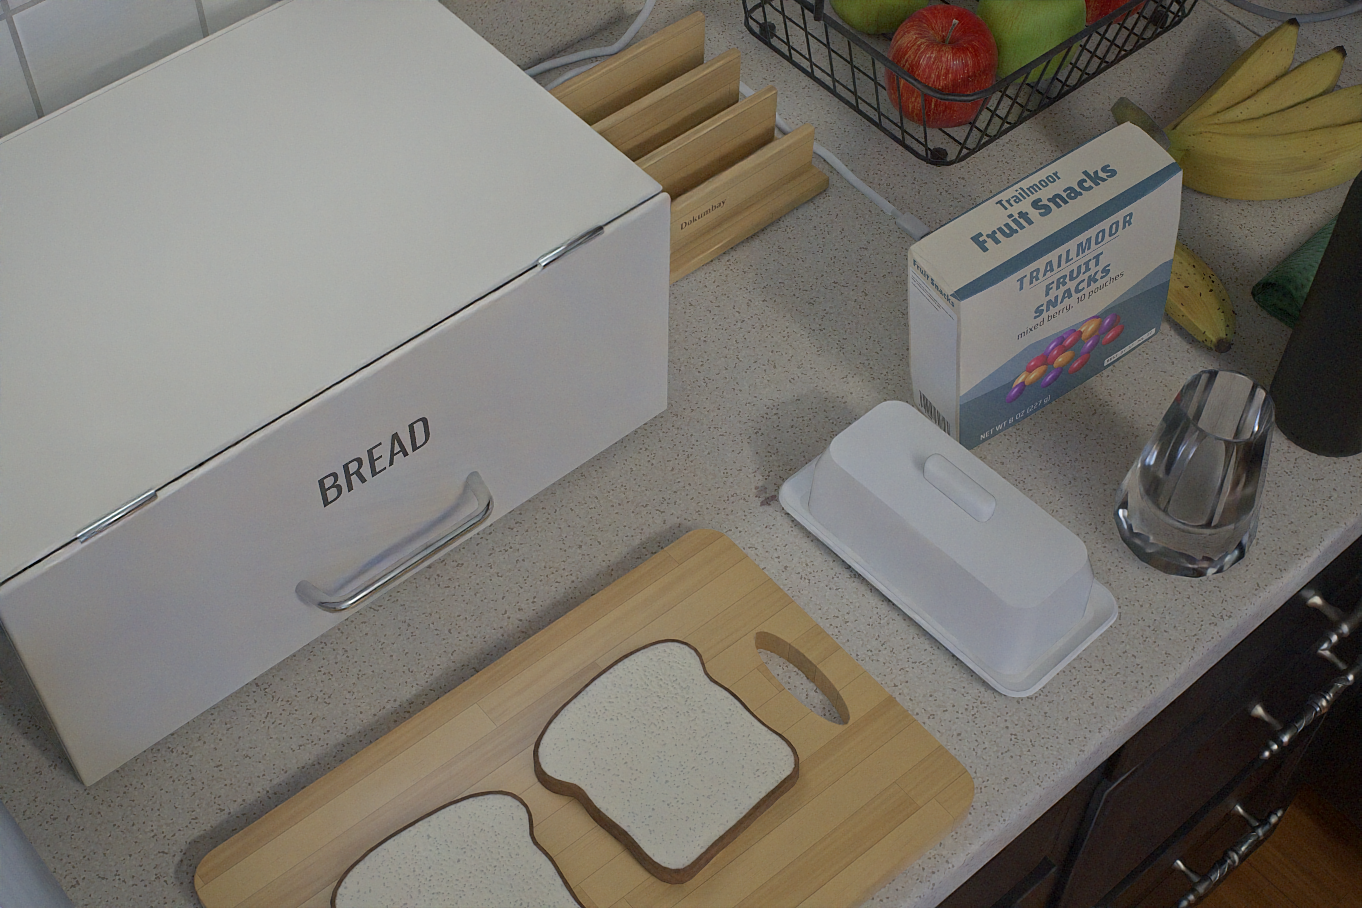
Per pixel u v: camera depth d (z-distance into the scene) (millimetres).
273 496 892
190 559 879
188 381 878
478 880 889
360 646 1005
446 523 1012
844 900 899
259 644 963
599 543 1049
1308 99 1229
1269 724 1291
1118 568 1044
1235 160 1196
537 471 1042
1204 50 1323
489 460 1002
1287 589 1056
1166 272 1067
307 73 1015
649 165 1159
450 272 924
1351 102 1214
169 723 952
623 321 1005
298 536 926
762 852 914
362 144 980
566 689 969
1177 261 1142
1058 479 1082
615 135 1177
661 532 1055
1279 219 1218
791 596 1029
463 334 914
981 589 967
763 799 918
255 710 979
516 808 913
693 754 933
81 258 926
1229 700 1248
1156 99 1289
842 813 927
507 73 1016
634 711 947
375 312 906
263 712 979
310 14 1046
